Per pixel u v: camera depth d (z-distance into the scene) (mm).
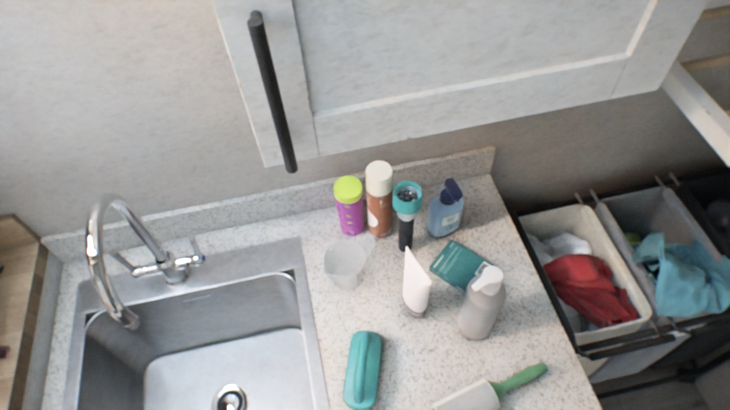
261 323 1221
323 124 504
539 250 1289
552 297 1058
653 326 1075
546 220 1284
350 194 984
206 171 990
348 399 867
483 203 1135
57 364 970
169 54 765
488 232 1090
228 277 1057
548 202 1380
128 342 1137
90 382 982
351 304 1010
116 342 1103
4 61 718
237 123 906
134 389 1153
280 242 1101
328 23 421
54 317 1033
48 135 838
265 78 389
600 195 1289
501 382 877
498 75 512
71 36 709
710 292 1058
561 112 1078
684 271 1060
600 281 1146
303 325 987
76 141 861
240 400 1171
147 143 899
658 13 480
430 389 906
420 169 1107
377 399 901
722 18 955
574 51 508
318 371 933
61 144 859
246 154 976
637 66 534
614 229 1211
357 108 498
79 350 982
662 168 1364
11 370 876
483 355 936
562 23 475
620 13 481
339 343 964
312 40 431
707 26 963
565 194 1365
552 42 492
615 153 1254
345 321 990
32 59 724
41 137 839
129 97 812
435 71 490
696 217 1232
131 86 796
